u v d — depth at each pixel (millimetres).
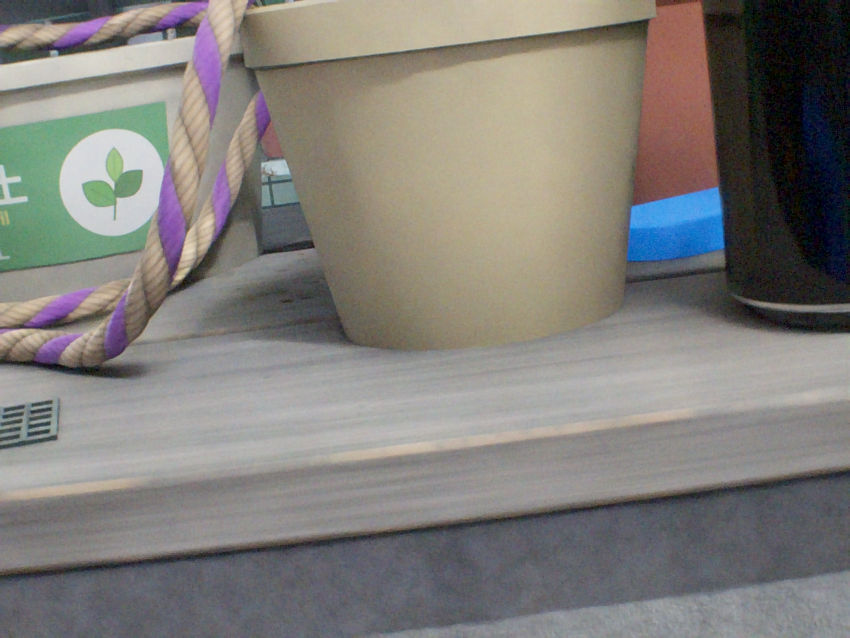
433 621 350
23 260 542
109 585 347
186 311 509
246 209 592
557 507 325
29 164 529
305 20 378
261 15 391
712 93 381
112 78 528
